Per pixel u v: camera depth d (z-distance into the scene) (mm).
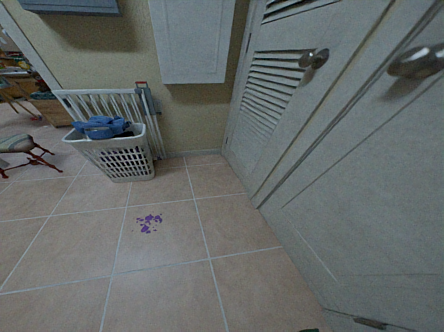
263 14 660
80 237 853
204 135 1358
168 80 874
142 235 865
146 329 569
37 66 786
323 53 441
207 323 582
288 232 740
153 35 764
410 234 336
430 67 269
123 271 720
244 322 585
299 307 621
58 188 1164
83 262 751
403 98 311
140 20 715
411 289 347
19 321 584
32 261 753
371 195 393
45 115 1929
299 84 543
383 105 341
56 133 1972
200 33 727
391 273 380
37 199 1075
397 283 375
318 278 606
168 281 690
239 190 1157
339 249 503
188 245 821
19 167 1377
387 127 346
